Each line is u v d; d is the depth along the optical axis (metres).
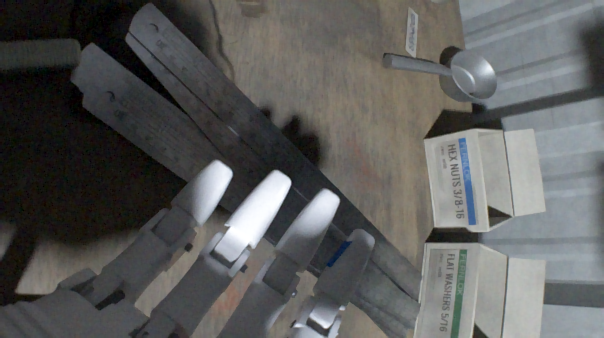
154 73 0.207
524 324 0.322
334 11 0.313
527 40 0.454
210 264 0.120
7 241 0.152
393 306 0.309
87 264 0.175
